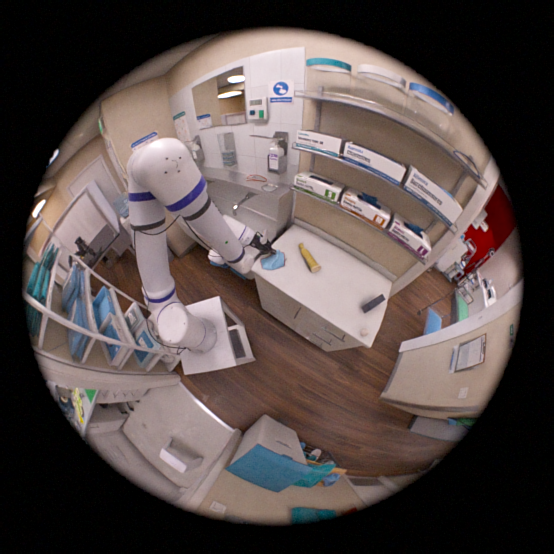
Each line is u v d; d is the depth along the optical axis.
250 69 0.255
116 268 2.049
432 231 0.458
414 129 0.168
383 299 0.722
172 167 0.210
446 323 1.407
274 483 0.321
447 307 1.544
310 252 0.968
